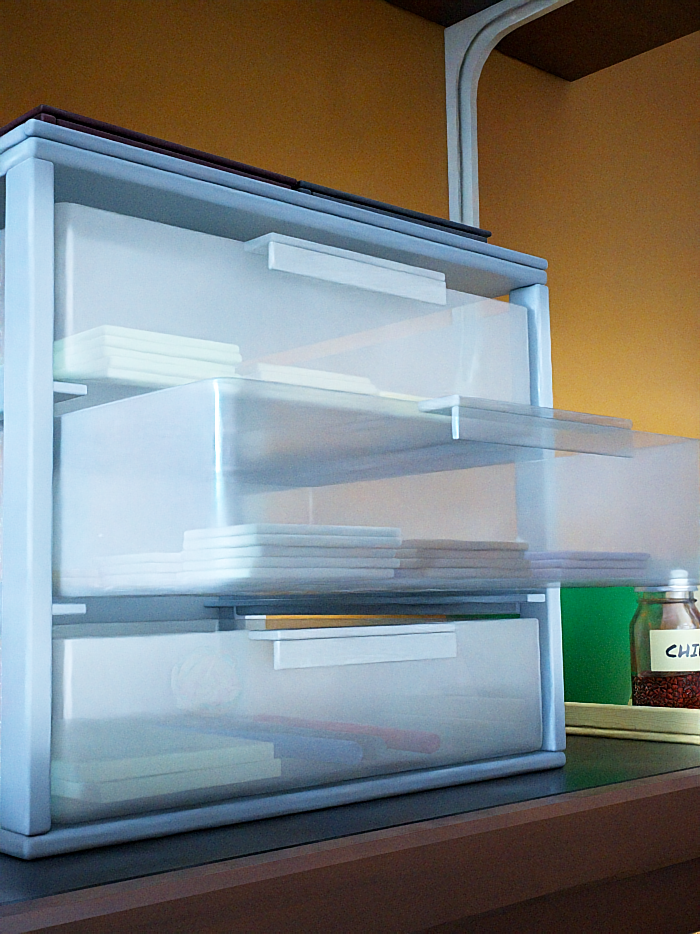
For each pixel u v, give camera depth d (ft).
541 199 3.613
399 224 1.806
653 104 4.074
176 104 2.735
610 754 2.106
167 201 1.574
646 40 3.474
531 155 3.599
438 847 1.442
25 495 1.366
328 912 1.320
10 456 1.397
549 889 1.571
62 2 2.558
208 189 1.571
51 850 1.342
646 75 4.061
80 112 2.563
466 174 3.322
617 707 2.335
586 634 2.592
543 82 3.671
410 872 1.408
